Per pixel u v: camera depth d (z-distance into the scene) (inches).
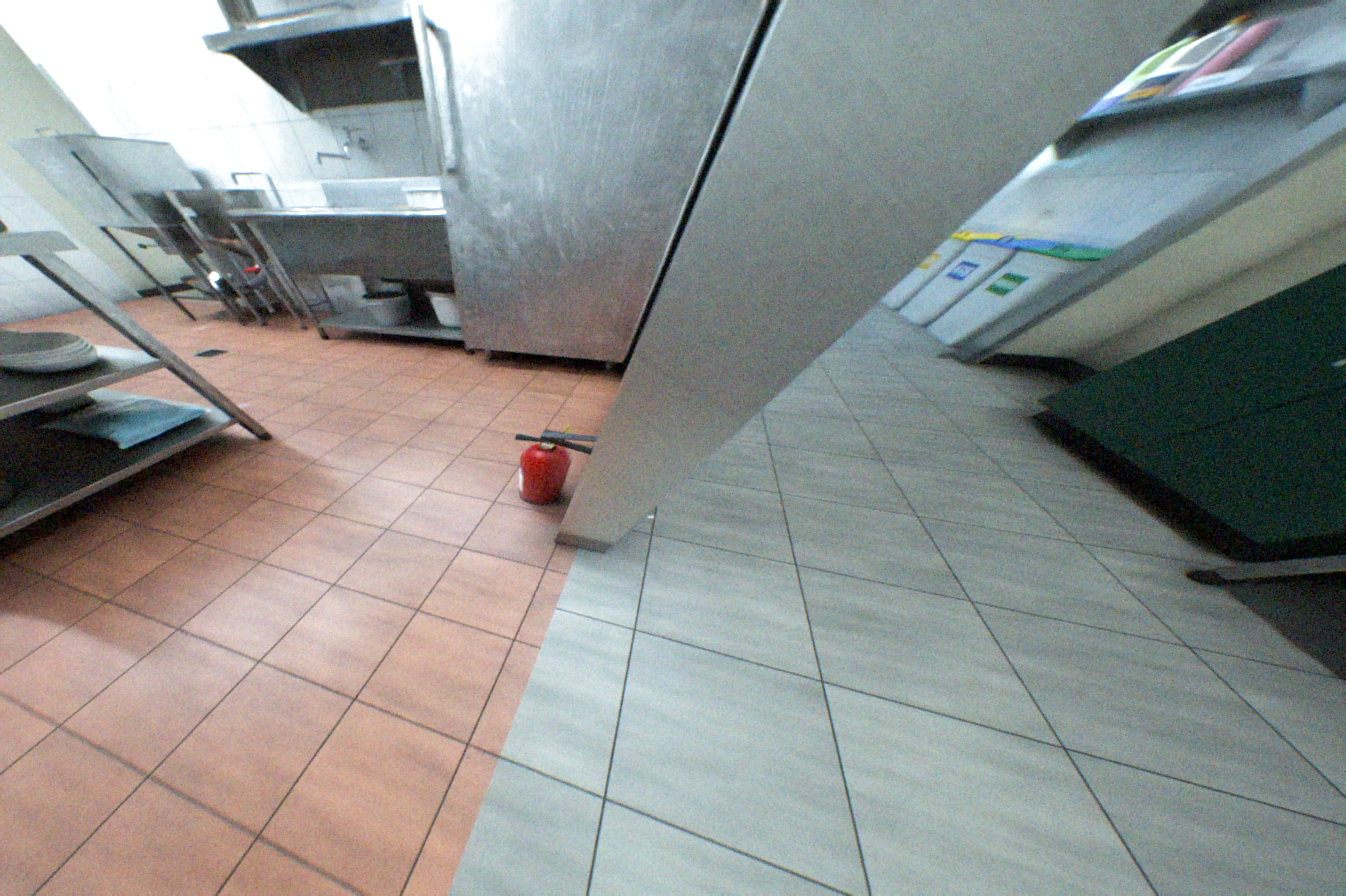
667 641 24.85
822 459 41.46
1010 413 49.30
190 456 43.74
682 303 8.79
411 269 56.68
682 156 32.12
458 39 29.41
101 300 27.45
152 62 56.39
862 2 4.56
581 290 46.61
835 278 7.41
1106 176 65.20
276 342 78.43
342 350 73.68
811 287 7.68
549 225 40.48
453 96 32.72
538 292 48.61
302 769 19.54
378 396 56.29
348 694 22.47
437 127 33.70
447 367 65.51
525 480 31.80
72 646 25.15
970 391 54.82
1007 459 40.96
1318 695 21.69
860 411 50.33
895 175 5.85
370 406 53.62
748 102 5.57
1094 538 31.60
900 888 15.92
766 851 16.87
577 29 27.24
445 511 35.45
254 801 18.53
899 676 22.86
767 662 23.65
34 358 27.55
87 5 52.19
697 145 31.21
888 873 16.28
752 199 6.62
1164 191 55.86
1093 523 33.00
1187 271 45.93
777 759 19.60
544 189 37.41
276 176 67.53
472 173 37.90
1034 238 73.63
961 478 38.39
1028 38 4.47
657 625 25.78
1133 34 4.27
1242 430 30.32
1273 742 19.89
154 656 24.52
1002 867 16.37
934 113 5.18
